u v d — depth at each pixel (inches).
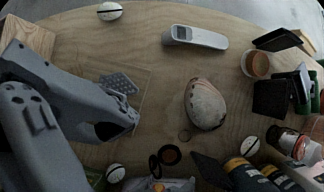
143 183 6.94
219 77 10.57
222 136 11.82
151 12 9.15
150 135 11.71
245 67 9.21
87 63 9.49
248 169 9.13
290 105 11.13
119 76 9.19
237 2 39.65
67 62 9.97
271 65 10.16
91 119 3.99
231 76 10.54
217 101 10.12
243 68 9.66
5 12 30.55
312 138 9.31
